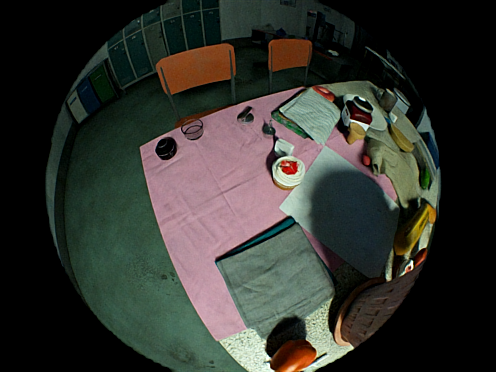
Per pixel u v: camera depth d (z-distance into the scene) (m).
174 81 0.646
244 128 0.396
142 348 0.525
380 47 2.781
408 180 0.312
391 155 0.340
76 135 1.598
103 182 1.177
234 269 0.244
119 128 1.508
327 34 2.607
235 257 0.250
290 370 0.103
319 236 0.273
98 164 1.278
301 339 0.170
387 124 0.441
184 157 0.357
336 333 0.161
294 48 0.722
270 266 0.246
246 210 0.300
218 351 0.631
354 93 0.520
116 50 1.140
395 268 0.217
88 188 1.149
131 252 0.918
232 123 0.405
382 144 0.341
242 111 0.429
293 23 2.335
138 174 1.207
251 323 0.205
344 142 0.380
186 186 0.323
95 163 1.287
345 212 0.293
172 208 0.302
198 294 0.231
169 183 0.327
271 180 0.328
